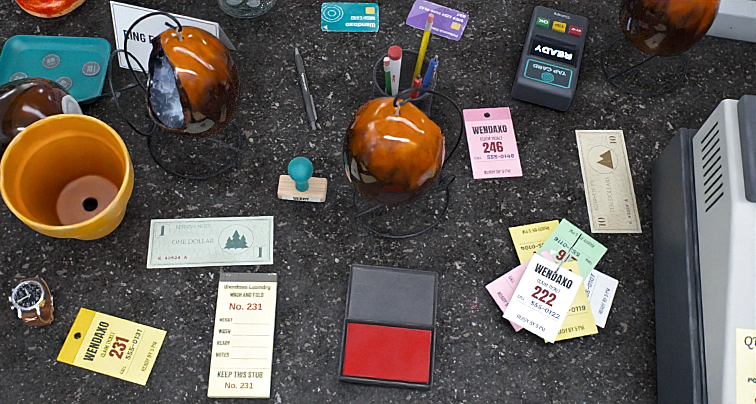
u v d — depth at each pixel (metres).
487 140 1.056
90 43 1.100
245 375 0.889
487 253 0.981
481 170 1.034
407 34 1.140
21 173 0.895
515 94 1.075
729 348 0.764
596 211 1.013
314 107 1.067
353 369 0.892
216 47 0.868
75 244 0.967
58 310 0.927
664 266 0.934
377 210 1.004
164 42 0.844
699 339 0.826
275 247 0.974
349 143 0.843
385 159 0.816
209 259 0.963
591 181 1.033
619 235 0.999
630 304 0.955
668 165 0.971
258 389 0.883
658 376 0.902
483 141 1.055
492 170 1.035
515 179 1.032
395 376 0.890
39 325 0.909
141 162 1.025
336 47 1.124
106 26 1.128
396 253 0.976
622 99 1.098
